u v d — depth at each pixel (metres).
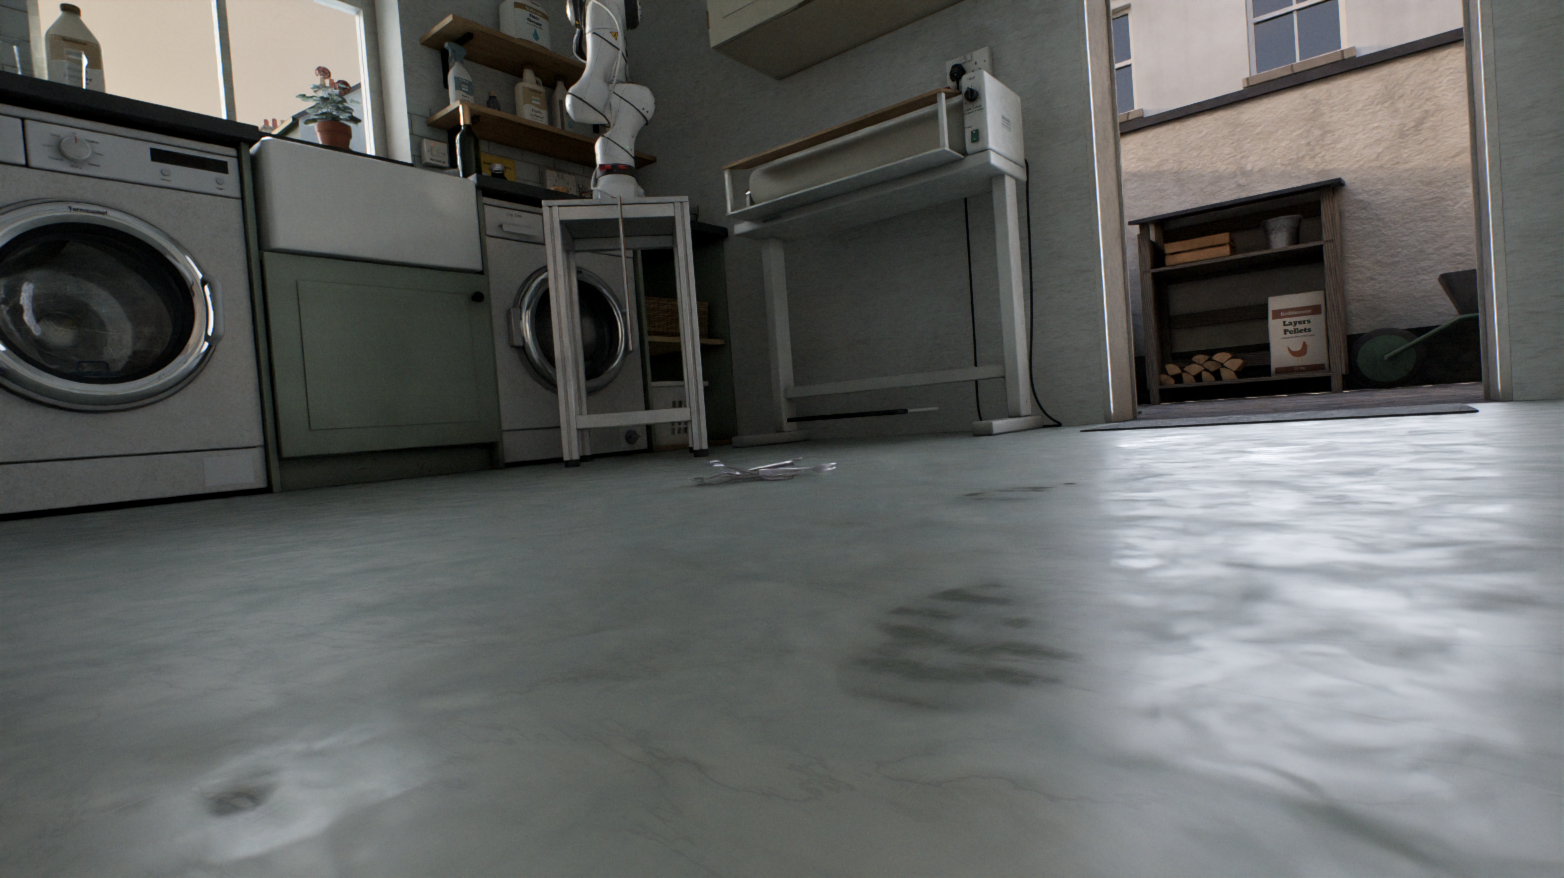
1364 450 0.862
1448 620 0.257
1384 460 0.747
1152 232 5.295
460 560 0.558
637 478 1.367
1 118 1.557
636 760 0.196
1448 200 4.334
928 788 0.170
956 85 2.500
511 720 0.231
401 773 0.199
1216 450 1.016
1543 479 0.548
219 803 0.190
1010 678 0.234
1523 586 0.289
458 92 2.808
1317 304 4.483
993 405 2.531
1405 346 4.144
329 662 0.311
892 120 2.461
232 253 1.863
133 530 1.063
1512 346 1.749
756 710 0.224
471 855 0.157
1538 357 1.724
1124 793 0.162
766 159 2.528
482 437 2.311
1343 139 4.609
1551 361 1.711
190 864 0.162
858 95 2.769
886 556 0.448
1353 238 4.612
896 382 2.495
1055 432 1.944
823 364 2.945
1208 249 4.750
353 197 2.034
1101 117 2.358
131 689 0.294
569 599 0.396
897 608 0.328
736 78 3.117
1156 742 0.184
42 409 1.589
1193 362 5.158
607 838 0.159
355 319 2.040
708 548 0.527
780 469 1.115
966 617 0.306
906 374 2.724
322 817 0.178
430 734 0.225
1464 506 0.466
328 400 1.979
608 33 2.208
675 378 3.426
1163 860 0.137
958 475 0.939
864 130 2.527
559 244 2.059
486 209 2.394
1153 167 5.263
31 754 0.233
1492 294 1.799
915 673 0.245
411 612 0.394
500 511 0.926
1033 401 2.447
